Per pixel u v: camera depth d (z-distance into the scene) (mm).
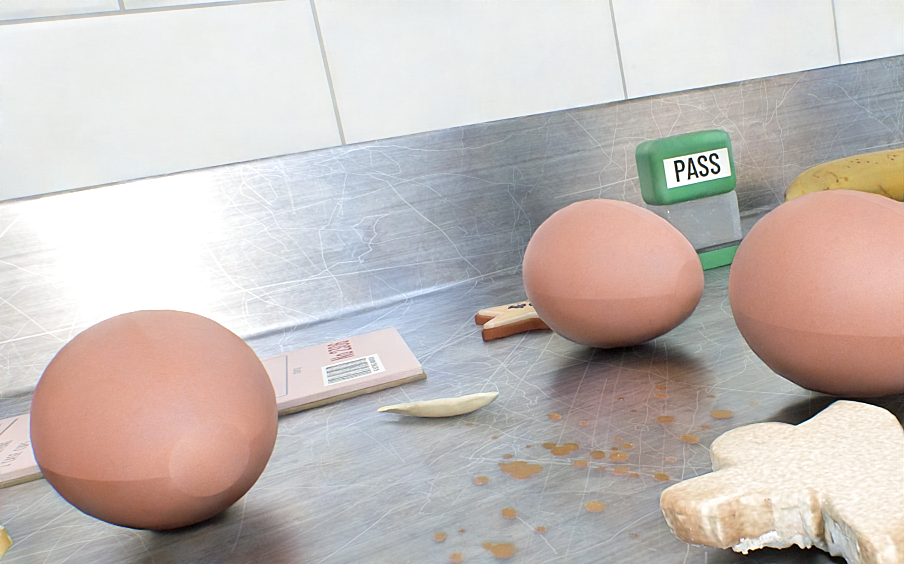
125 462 210
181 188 482
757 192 661
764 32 681
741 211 656
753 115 654
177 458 210
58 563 232
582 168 593
